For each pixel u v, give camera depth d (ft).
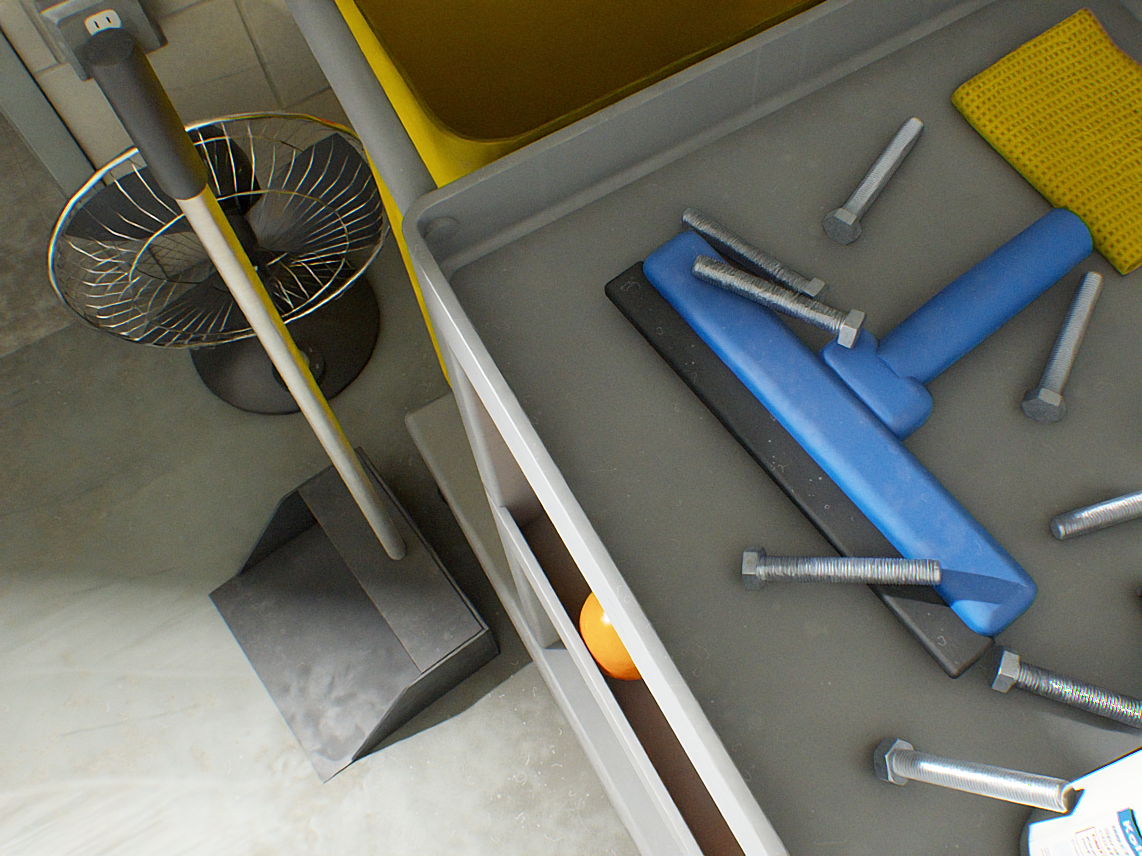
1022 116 2.135
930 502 1.771
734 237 2.051
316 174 4.371
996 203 2.106
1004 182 2.124
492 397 1.844
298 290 5.240
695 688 1.768
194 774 4.499
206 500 4.969
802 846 1.669
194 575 4.832
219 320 4.832
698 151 2.179
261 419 5.117
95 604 4.797
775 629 1.800
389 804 4.424
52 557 4.889
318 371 5.067
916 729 1.730
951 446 1.914
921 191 2.123
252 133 4.988
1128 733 1.716
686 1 3.486
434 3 2.992
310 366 5.078
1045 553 1.833
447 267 2.090
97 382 5.226
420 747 4.507
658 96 2.022
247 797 4.455
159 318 4.553
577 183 2.107
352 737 4.520
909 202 2.114
